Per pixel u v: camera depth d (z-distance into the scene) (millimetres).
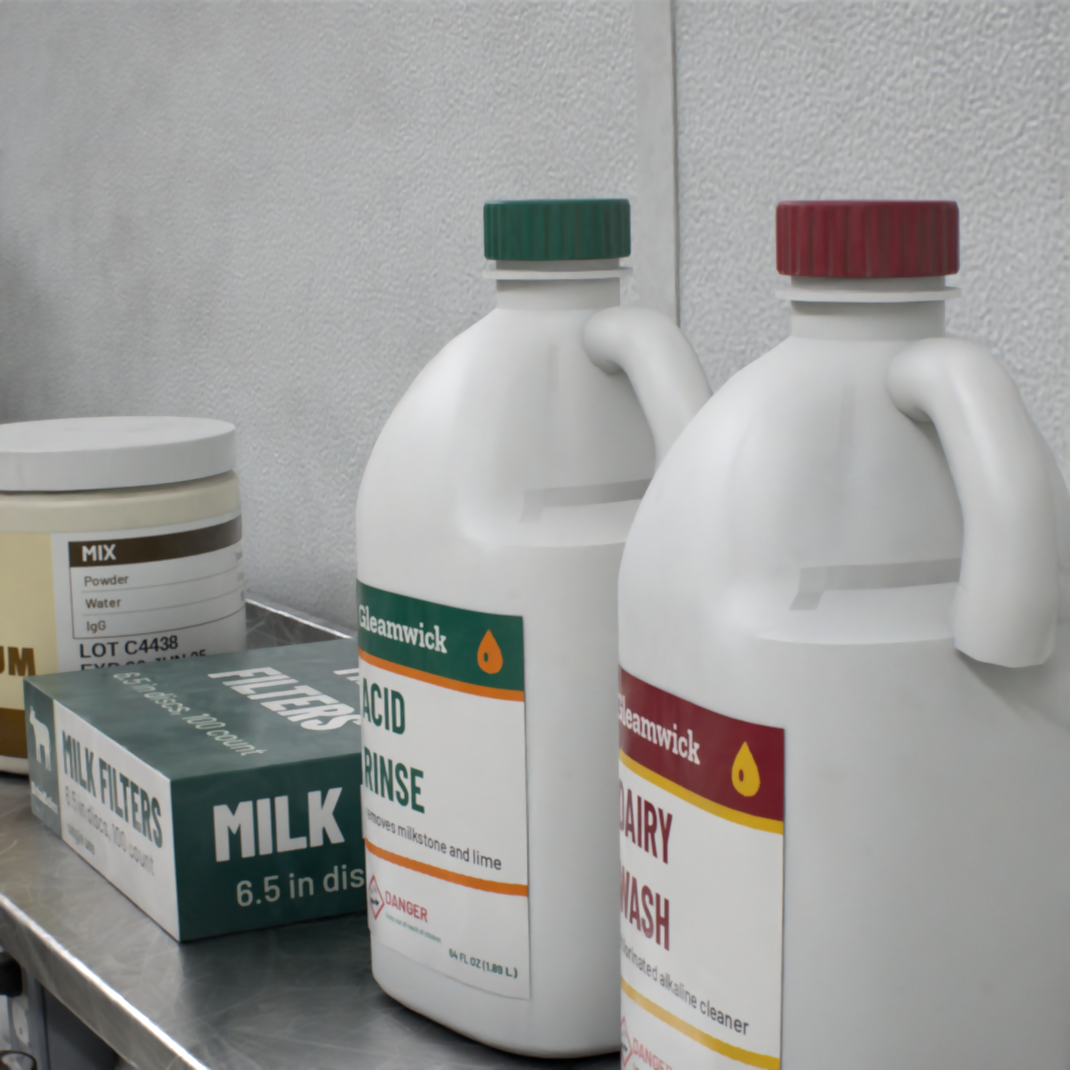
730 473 522
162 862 782
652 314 650
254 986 732
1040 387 709
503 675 643
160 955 763
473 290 1016
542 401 658
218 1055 672
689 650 529
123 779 814
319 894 798
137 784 799
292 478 1203
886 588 516
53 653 979
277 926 793
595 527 645
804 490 517
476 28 990
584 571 635
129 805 810
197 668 942
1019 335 715
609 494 661
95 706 876
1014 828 513
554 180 947
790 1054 513
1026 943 520
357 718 850
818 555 516
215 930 781
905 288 526
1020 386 717
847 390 523
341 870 801
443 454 656
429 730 670
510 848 651
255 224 1213
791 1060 513
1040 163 697
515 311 673
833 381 524
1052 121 690
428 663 667
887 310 526
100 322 1436
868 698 496
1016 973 520
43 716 906
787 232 535
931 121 740
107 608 978
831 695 496
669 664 539
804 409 521
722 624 515
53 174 1491
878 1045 510
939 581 520
